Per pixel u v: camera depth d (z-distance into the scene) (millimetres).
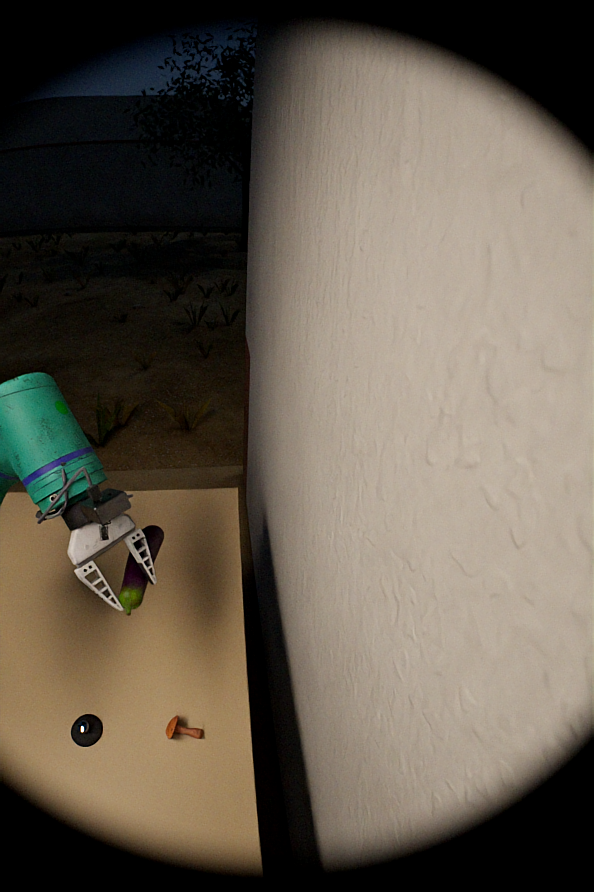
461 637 230
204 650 677
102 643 669
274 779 1099
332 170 439
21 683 592
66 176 8852
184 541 870
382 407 340
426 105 231
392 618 331
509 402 188
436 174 233
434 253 246
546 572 165
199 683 630
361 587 405
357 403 400
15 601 713
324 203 480
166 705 596
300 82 558
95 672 626
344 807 461
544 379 165
